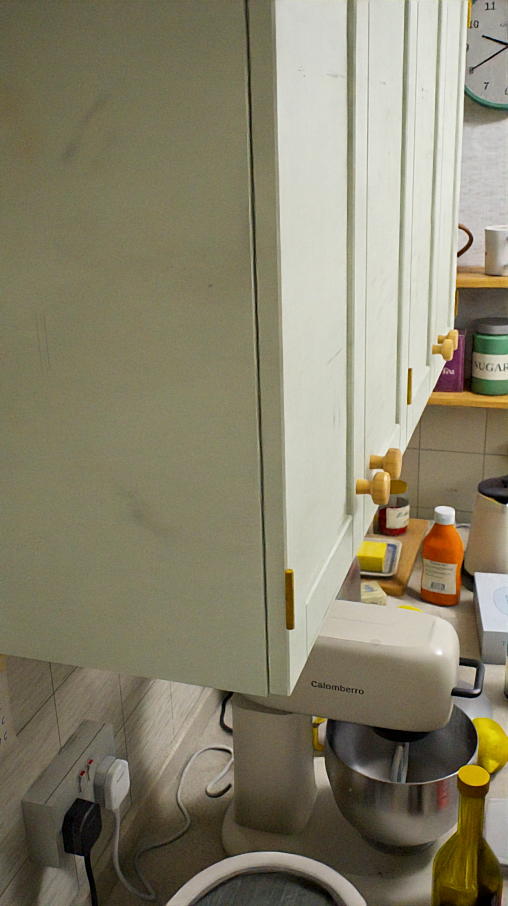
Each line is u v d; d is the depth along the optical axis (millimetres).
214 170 590
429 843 1193
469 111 1918
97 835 1023
